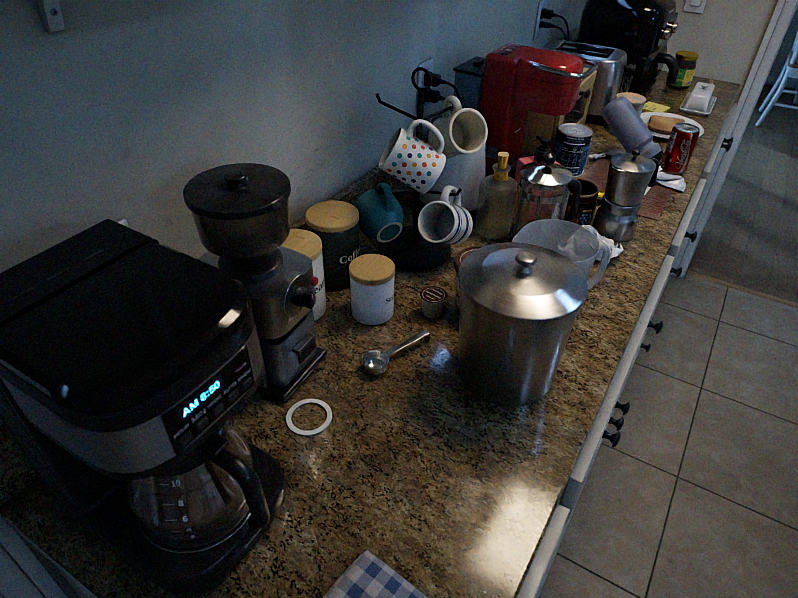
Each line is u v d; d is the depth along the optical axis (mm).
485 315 799
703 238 2978
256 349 585
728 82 2123
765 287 2659
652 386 2168
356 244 1088
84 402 451
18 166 645
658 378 2201
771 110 4405
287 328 829
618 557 1651
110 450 486
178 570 651
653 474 1868
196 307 535
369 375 949
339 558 709
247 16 851
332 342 1009
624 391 2146
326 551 716
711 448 1951
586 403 909
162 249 608
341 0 1019
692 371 2232
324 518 750
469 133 1118
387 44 1191
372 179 1287
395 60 1238
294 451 831
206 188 745
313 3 961
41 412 507
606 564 1635
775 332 2417
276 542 724
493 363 846
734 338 2383
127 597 669
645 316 1167
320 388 925
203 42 800
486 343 830
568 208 1266
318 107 1067
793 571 1627
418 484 792
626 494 1810
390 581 674
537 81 1278
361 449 835
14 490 762
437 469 811
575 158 1479
